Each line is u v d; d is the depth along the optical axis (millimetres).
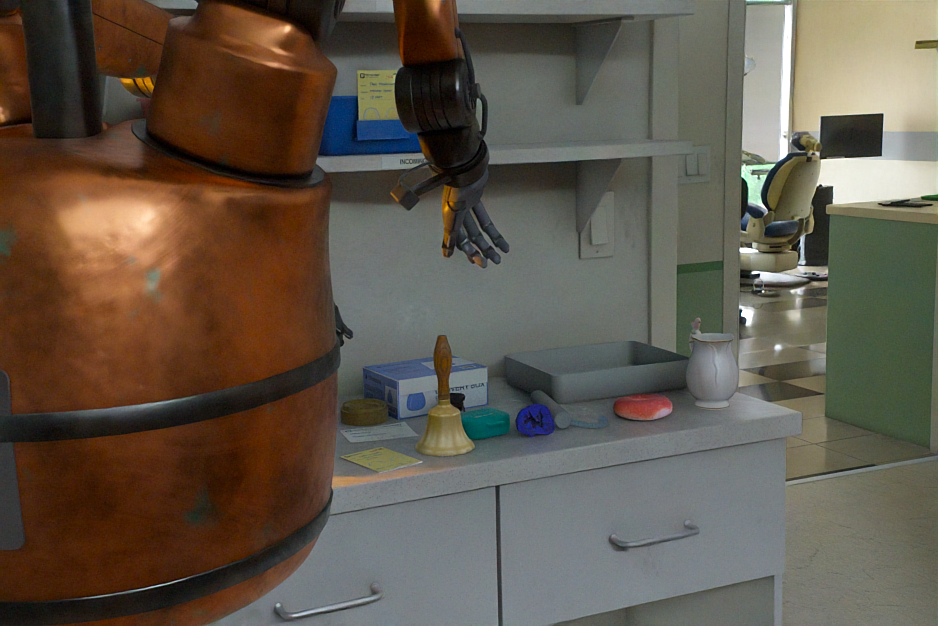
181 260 901
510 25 2095
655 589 1824
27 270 864
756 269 9055
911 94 9696
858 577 3620
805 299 8368
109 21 1267
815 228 9892
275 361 971
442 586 1666
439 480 1630
